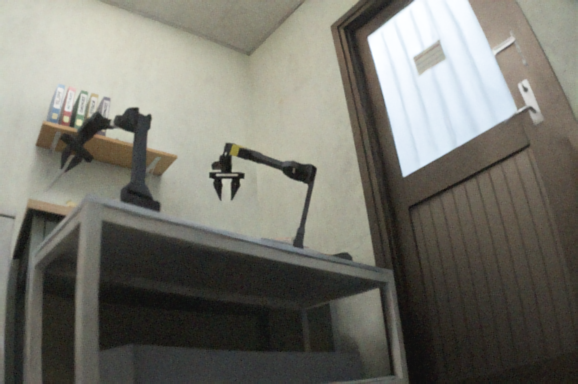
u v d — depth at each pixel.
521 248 1.455
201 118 2.693
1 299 1.203
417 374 1.656
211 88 2.843
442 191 1.786
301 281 1.587
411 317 1.765
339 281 1.643
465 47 1.804
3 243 1.275
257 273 1.446
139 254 1.195
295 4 2.824
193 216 2.392
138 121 1.336
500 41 1.641
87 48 2.344
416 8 2.075
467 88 1.769
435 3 1.978
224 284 1.534
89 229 0.855
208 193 2.513
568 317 1.253
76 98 2.190
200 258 1.264
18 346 1.504
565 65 1.341
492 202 1.589
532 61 1.453
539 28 1.440
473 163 1.673
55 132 1.876
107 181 2.142
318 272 1.377
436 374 1.604
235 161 2.731
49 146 1.967
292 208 2.447
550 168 1.401
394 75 2.125
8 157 1.833
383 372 1.744
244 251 1.152
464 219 1.677
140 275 1.370
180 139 2.533
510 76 1.586
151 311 2.028
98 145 2.022
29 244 1.400
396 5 2.168
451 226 1.720
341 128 2.255
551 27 1.397
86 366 0.740
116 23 2.546
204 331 2.160
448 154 1.777
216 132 2.725
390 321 1.555
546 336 1.301
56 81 2.142
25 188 1.843
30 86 2.029
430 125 1.899
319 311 2.123
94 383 0.737
